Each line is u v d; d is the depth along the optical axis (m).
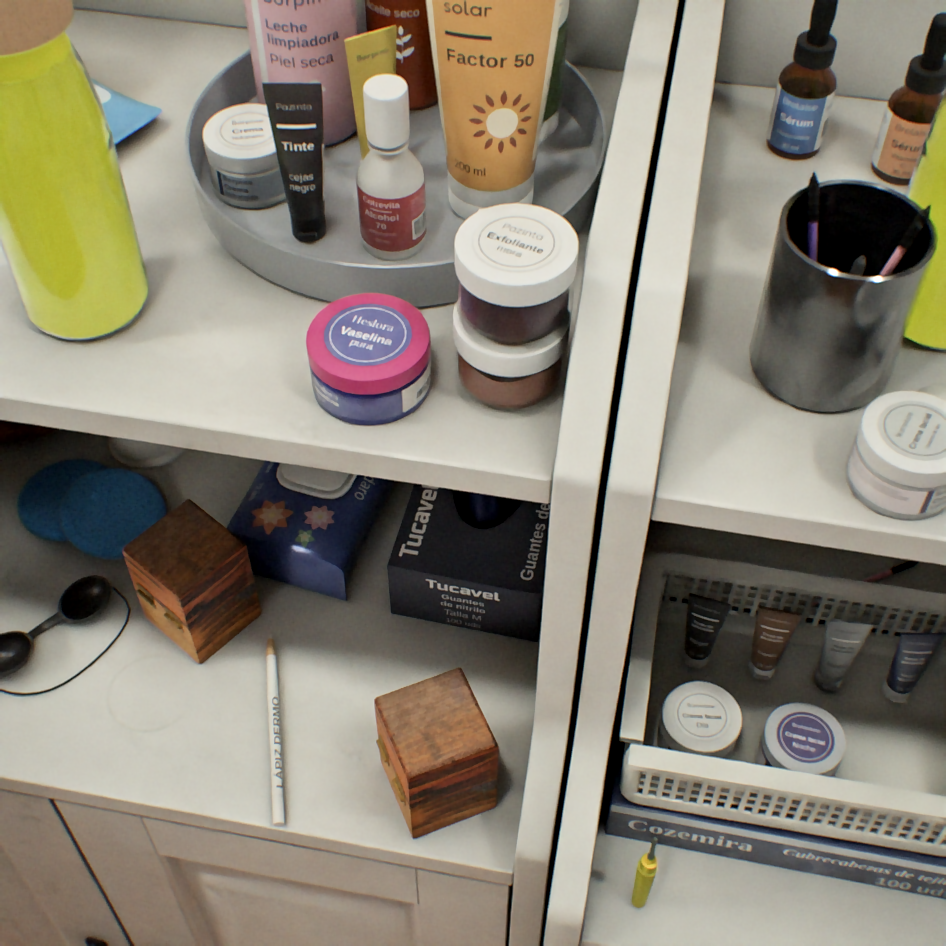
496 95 0.681
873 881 0.847
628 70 0.702
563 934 0.819
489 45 0.664
